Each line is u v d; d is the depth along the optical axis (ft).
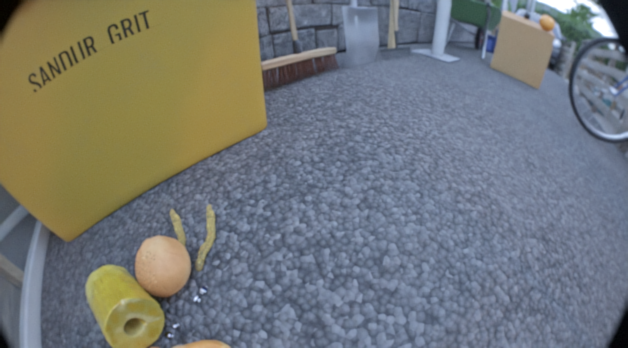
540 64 3.121
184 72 1.202
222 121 1.632
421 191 1.338
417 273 0.956
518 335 0.593
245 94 1.620
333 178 1.476
